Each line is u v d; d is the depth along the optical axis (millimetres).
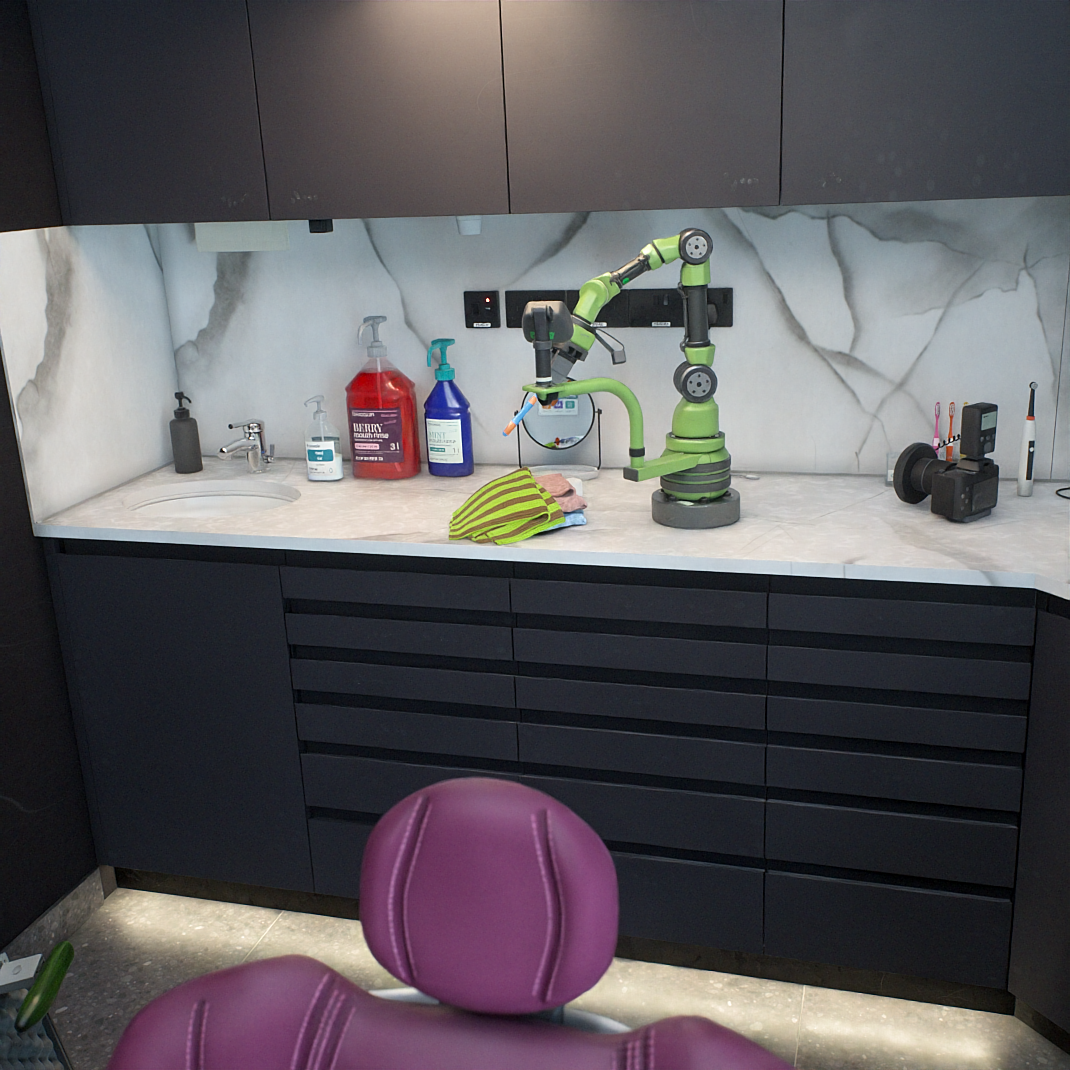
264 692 2661
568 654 2429
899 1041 2408
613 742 2460
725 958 2610
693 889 2511
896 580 2182
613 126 2334
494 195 2437
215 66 2518
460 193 2455
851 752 2358
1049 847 2223
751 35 2221
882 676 2263
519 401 2924
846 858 2395
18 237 2584
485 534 2423
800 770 2366
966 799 2290
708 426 2413
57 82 2626
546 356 2162
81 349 2794
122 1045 1006
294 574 2550
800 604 2265
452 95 2401
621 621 2411
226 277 3040
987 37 2119
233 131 2549
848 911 2428
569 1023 1026
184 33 2515
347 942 2781
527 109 2369
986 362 2608
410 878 960
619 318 2792
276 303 3023
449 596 2464
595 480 2817
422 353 2956
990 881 2326
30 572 2676
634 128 2325
